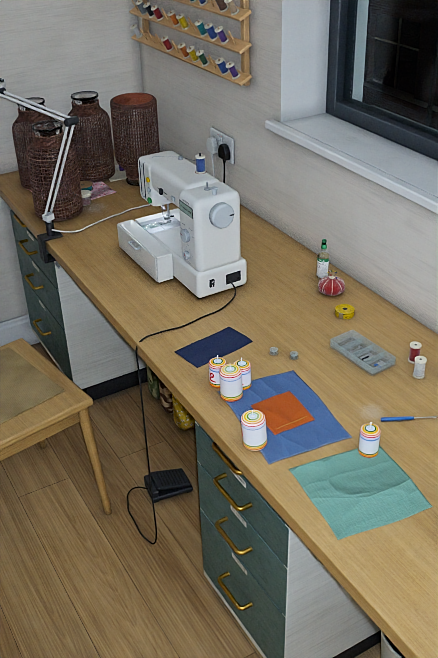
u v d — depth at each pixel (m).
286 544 1.593
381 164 1.946
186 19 2.548
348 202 2.074
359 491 1.462
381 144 2.069
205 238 1.971
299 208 2.292
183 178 2.023
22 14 2.655
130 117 2.575
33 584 2.226
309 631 1.797
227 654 2.021
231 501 1.699
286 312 2.008
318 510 1.424
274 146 2.311
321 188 2.164
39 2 2.665
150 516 2.442
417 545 1.348
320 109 2.295
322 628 1.821
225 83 2.451
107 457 2.678
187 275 2.069
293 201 2.309
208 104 2.589
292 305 2.036
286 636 1.754
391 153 2.011
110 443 2.739
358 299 2.054
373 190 1.967
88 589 2.208
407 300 1.977
